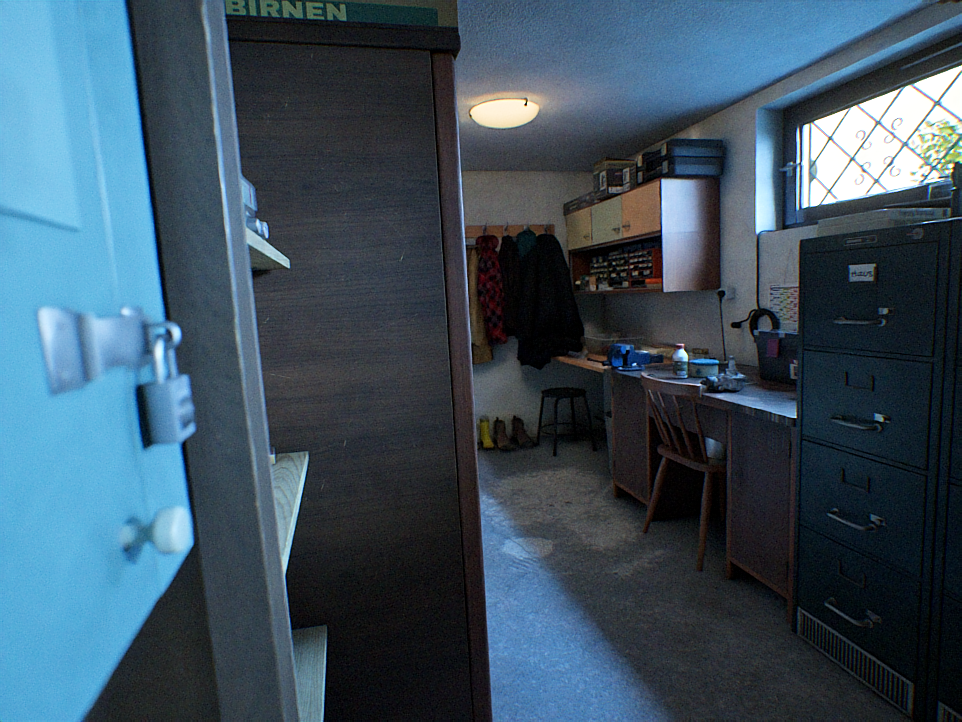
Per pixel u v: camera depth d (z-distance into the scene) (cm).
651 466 253.9
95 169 28.4
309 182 108.6
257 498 43.8
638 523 256.7
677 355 240.7
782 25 186.7
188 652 50.9
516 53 200.3
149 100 39.0
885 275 131.7
